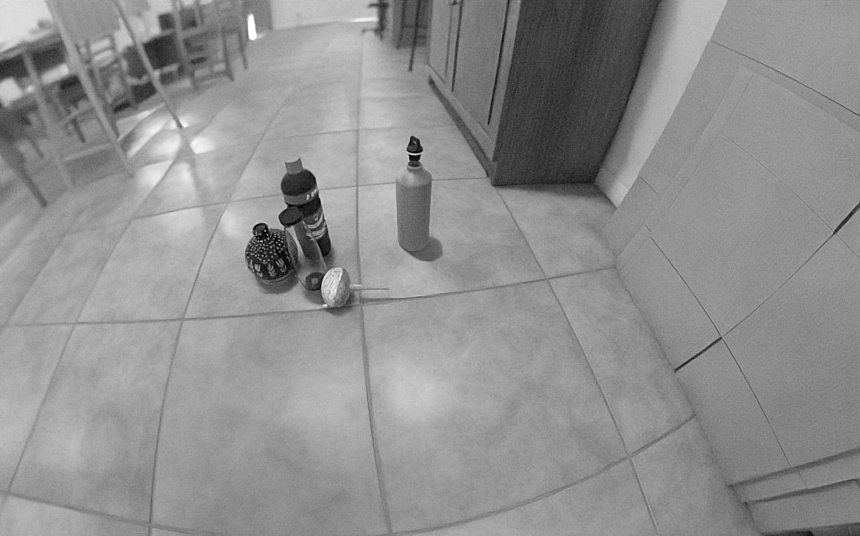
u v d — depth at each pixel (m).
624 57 0.704
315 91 1.629
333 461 0.410
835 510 0.155
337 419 0.462
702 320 0.494
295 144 1.123
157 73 2.951
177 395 0.427
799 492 0.219
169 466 0.329
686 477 0.378
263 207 0.836
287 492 0.359
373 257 0.732
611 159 0.979
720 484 0.351
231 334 0.544
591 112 0.838
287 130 1.220
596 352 0.588
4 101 1.416
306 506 0.349
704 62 0.453
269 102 1.504
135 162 1.035
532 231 0.846
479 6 0.799
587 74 0.738
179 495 0.300
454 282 0.699
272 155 1.057
